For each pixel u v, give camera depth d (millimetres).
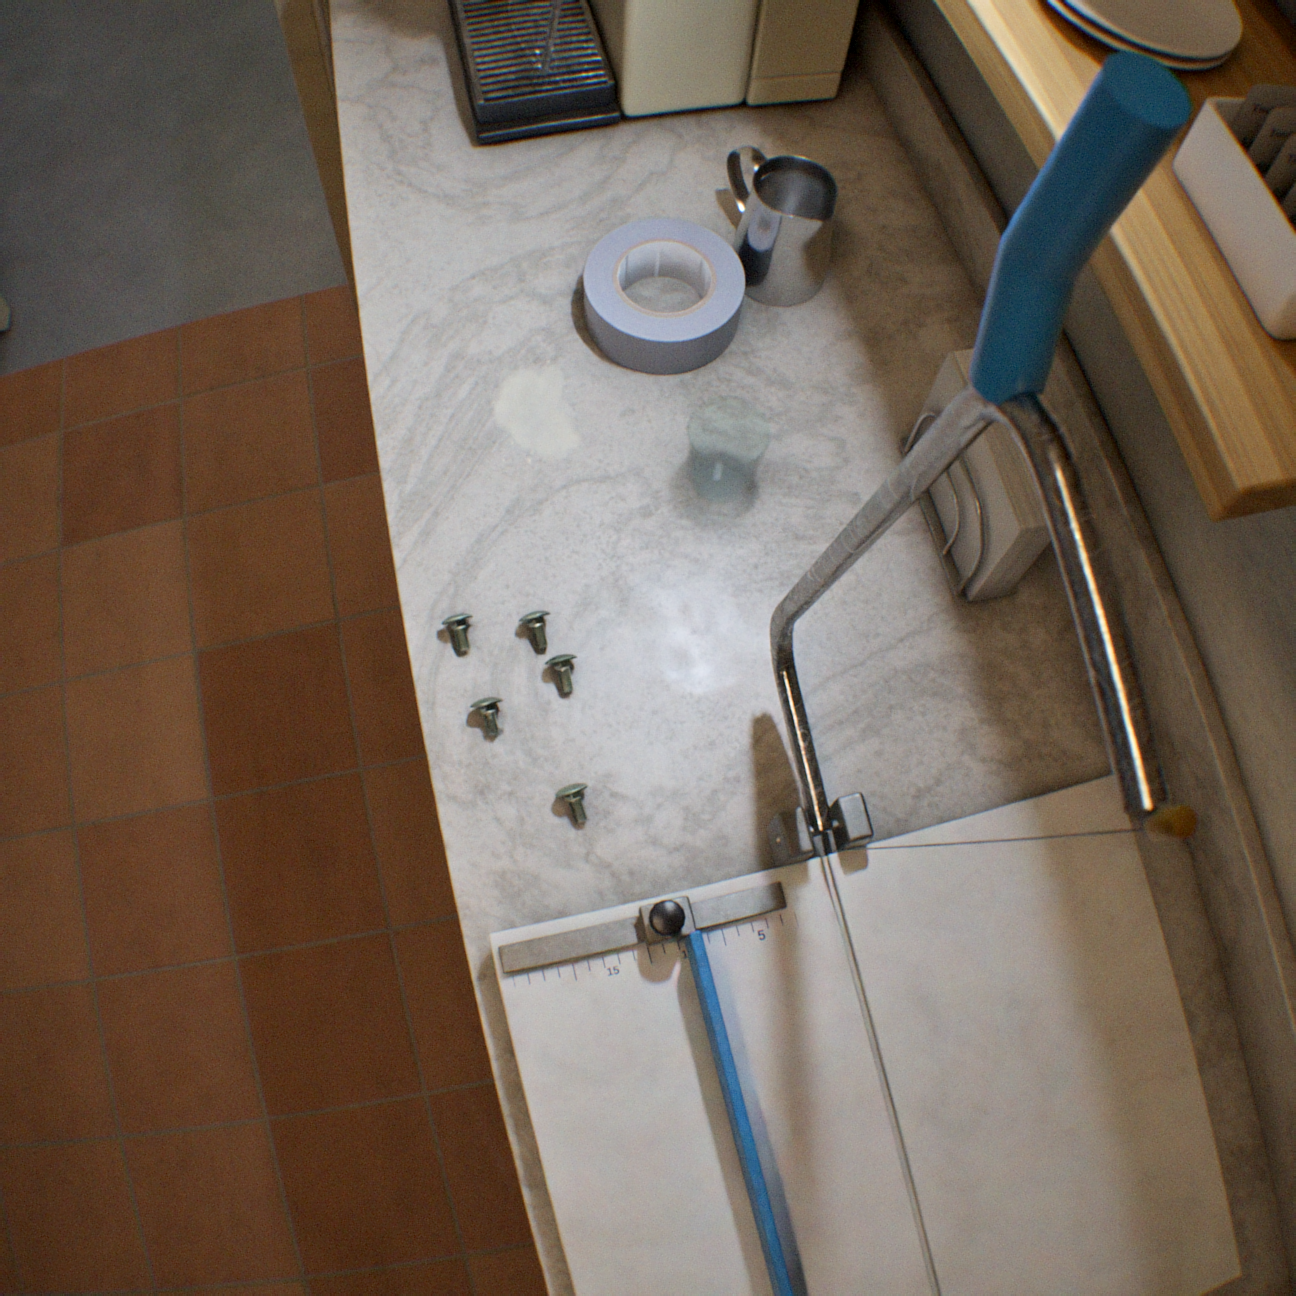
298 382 1942
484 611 837
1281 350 399
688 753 805
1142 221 418
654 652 831
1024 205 295
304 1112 1509
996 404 353
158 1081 1507
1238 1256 678
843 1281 645
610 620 838
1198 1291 639
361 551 1830
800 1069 697
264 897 1621
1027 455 341
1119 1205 665
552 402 902
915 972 722
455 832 777
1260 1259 676
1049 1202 666
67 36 2311
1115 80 237
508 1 1010
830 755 809
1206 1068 732
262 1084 1520
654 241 909
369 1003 1575
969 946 730
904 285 965
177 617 1774
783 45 950
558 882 768
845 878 744
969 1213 663
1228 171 391
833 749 811
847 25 938
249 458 1884
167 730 1705
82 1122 1472
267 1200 1456
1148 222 418
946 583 862
